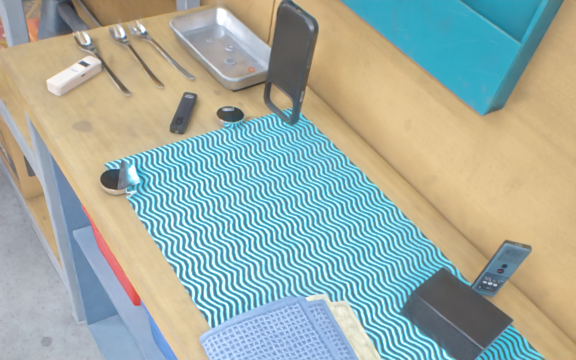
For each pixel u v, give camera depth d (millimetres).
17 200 1969
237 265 696
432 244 744
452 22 621
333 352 606
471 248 747
